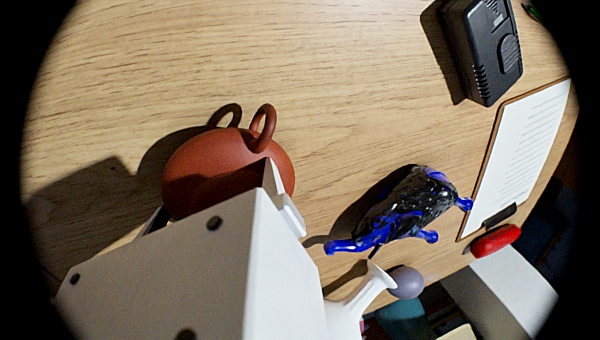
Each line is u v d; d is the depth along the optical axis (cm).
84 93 14.8
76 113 15.3
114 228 21.3
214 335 5.4
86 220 19.9
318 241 32.7
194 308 6.3
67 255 21.0
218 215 9.3
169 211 18.0
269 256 7.8
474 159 34.6
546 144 40.5
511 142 35.1
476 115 29.3
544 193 275.6
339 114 22.7
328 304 35.5
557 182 277.3
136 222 21.8
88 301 8.5
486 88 24.4
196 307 6.3
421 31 20.6
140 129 17.6
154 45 14.9
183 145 16.3
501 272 63.4
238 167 16.5
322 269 37.1
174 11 14.3
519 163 40.0
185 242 8.9
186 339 5.4
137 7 13.4
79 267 11.1
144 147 18.4
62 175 17.1
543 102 32.6
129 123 17.0
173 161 16.2
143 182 19.9
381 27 19.3
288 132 22.0
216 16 15.3
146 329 6.3
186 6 14.4
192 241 8.7
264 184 14.3
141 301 7.3
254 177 16.6
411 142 28.0
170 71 16.2
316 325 9.2
